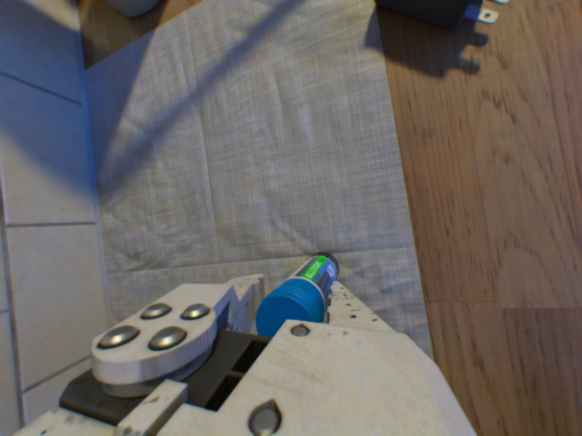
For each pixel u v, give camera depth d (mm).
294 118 176
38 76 226
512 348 133
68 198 235
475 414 140
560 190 125
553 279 126
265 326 83
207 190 205
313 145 171
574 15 122
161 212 225
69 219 233
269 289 186
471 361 140
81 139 254
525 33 129
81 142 254
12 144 201
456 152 141
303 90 173
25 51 219
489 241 136
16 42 214
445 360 145
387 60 154
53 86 237
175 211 219
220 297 58
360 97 159
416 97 148
